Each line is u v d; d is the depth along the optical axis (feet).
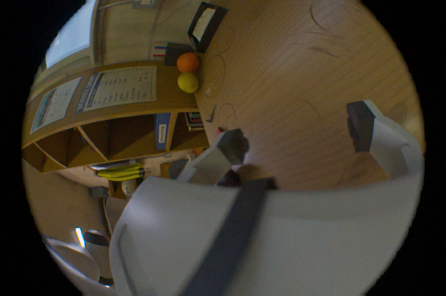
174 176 5.405
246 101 0.647
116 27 0.564
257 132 0.618
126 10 0.425
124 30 0.680
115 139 1.681
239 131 0.260
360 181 0.231
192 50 1.118
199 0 0.704
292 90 0.417
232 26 0.591
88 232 0.565
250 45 0.527
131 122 1.933
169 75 1.312
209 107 1.005
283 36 0.360
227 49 0.689
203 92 1.066
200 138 2.479
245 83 0.627
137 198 0.218
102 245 0.605
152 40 1.046
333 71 0.255
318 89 0.326
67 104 0.527
